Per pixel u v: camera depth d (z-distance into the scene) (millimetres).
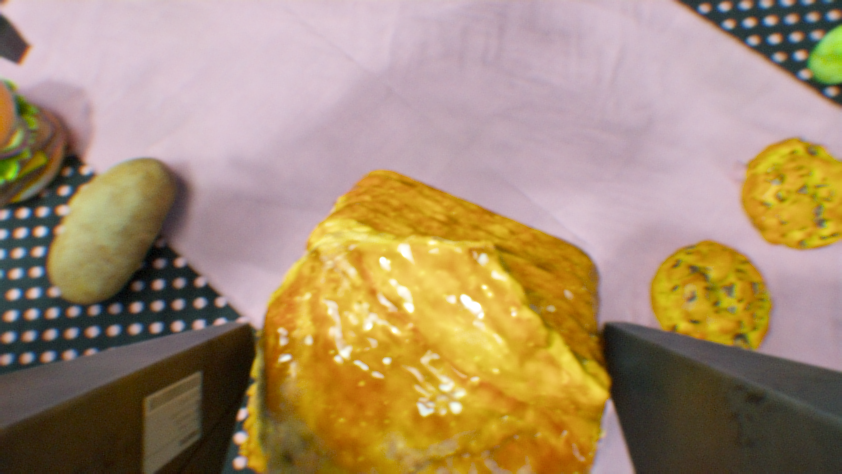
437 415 112
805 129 483
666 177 481
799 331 445
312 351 117
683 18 515
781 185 448
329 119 513
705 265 440
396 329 112
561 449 114
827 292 450
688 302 429
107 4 557
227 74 530
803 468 63
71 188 513
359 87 518
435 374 112
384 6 537
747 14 513
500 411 111
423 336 113
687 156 484
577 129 496
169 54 539
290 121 515
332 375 114
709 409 84
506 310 102
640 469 111
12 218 509
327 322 115
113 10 555
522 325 102
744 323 425
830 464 59
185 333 116
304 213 493
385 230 126
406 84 516
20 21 558
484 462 114
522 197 484
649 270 463
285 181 501
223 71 531
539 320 102
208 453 108
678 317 433
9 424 57
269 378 120
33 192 504
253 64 531
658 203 476
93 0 559
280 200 497
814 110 487
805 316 447
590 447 113
